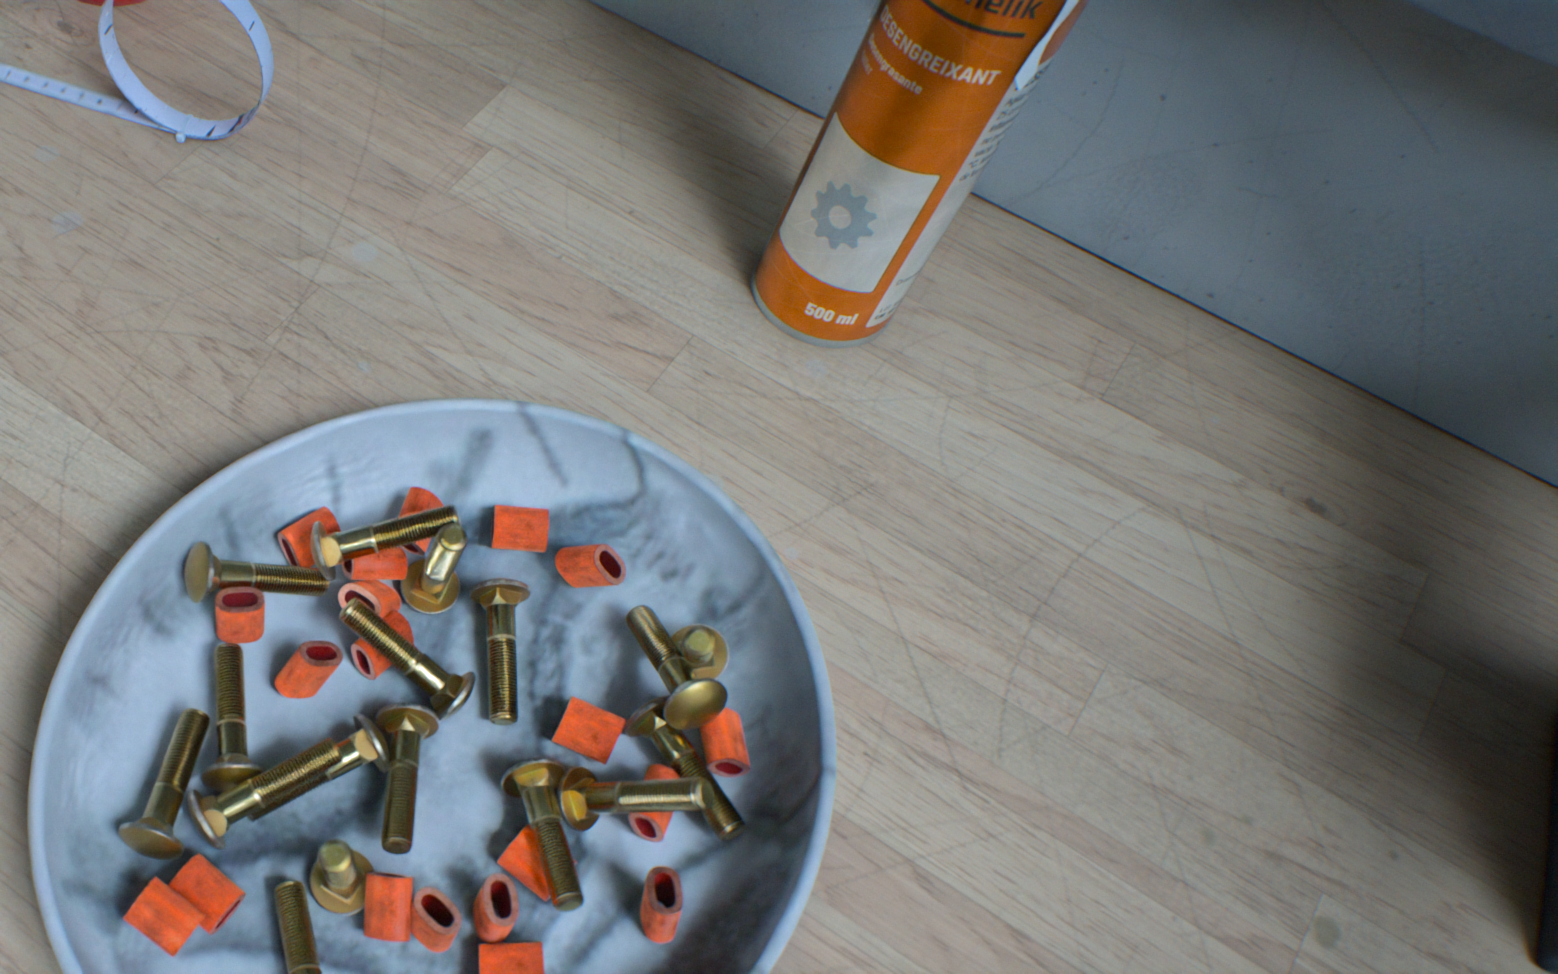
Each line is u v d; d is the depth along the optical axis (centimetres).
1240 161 56.0
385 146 64.5
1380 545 55.7
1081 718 51.4
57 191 62.3
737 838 46.9
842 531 55.0
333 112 65.5
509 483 53.3
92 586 52.5
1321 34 51.1
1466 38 48.4
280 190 62.9
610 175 64.1
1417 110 50.9
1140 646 53.0
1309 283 57.7
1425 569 55.2
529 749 49.3
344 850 41.0
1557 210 50.4
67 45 67.0
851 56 63.2
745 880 45.6
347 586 49.5
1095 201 60.9
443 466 53.0
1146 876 48.5
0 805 48.2
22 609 51.9
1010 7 44.7
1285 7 51.2
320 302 59.8
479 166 64.1
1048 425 58.0
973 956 46.9
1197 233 59.1
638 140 65.3
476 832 47.7
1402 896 48.5
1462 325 55.1
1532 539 56.2
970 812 49.4
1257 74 53.3
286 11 68.8
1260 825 49.6
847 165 52.4
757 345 59.5
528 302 60.2
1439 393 57.6
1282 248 57.4
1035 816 49.5
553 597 52.1
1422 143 51.5
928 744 50.7
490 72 67.2
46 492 54.5
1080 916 47.7
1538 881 49.0
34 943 45.9
